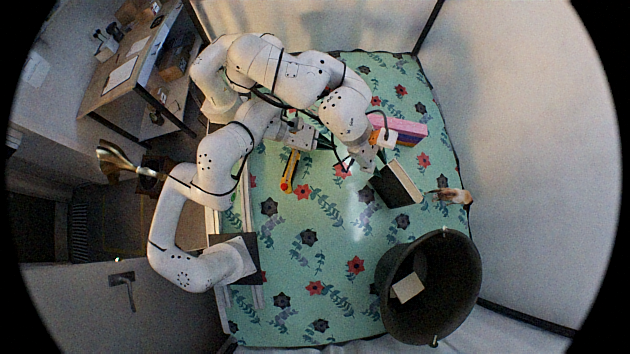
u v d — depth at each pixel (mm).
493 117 462
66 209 1375
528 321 248
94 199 1464
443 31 576
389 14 615
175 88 1521
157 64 1689
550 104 243
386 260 530
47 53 357
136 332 386
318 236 633
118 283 396
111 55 834
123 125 1258
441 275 515
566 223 215
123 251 1338
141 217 1433
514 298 348
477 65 474
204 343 766
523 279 327
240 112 402
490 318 391
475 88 515
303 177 681
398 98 763
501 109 420
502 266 430
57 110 549
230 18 558
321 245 626
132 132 1387
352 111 341
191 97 1739
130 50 832
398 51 827
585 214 161
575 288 146
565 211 220
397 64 815
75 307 204
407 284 550
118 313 349
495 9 302
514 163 398
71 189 1443
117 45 850
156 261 309
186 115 1686
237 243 577
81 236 1333
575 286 148
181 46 1464
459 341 358
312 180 679
